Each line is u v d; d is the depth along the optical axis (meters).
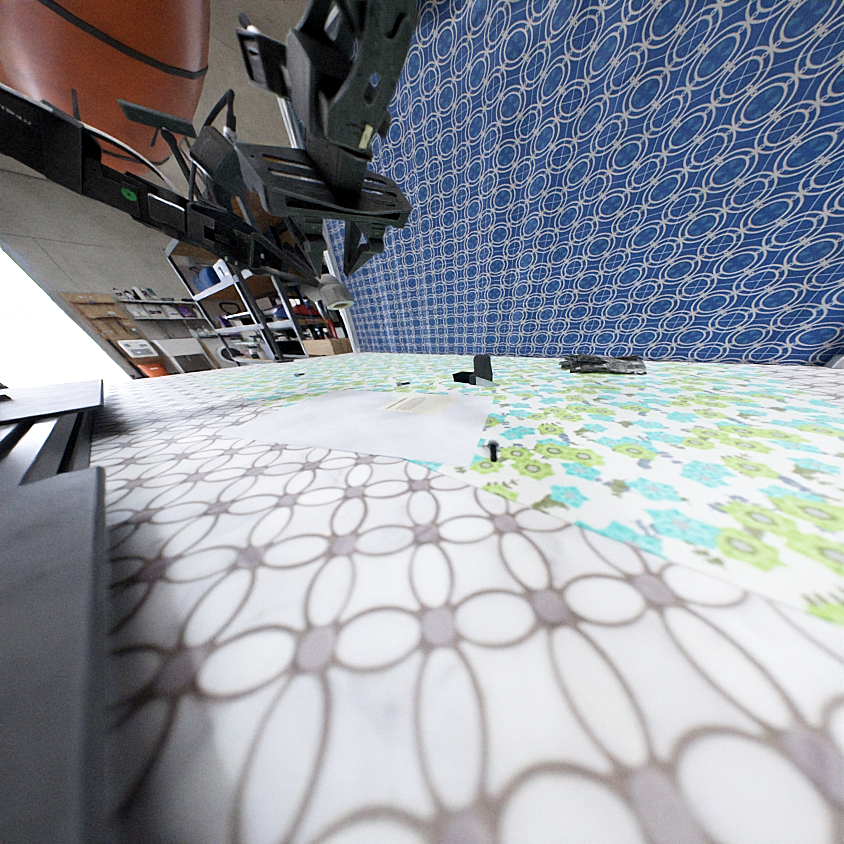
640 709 0.064
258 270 0.288
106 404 0.414
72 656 0.051
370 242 0.258
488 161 0.533
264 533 0.127
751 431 0.206
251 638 0.083
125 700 0.070
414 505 0.141
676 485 0.145
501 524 0.125
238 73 1.913
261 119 2.329
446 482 0.161
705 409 0.258
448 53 0.482
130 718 0.067
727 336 0.474
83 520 0.090
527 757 0.058
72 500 0.102
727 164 0.377
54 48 0.992
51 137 0.217
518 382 0.417
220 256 0.284
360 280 0.947
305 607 0.092
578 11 0.377
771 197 0.377
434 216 0.660
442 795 0.053
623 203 0.465
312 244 0.227
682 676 0.069
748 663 0.071
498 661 0.074
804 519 0.117
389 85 0.143
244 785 0.056
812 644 0.075
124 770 0.059
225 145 0.235
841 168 0.329
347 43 0.147
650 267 0.481
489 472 0.167
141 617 0.091
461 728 0.062
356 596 0.094
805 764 0.055
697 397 0.296
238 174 0.261
